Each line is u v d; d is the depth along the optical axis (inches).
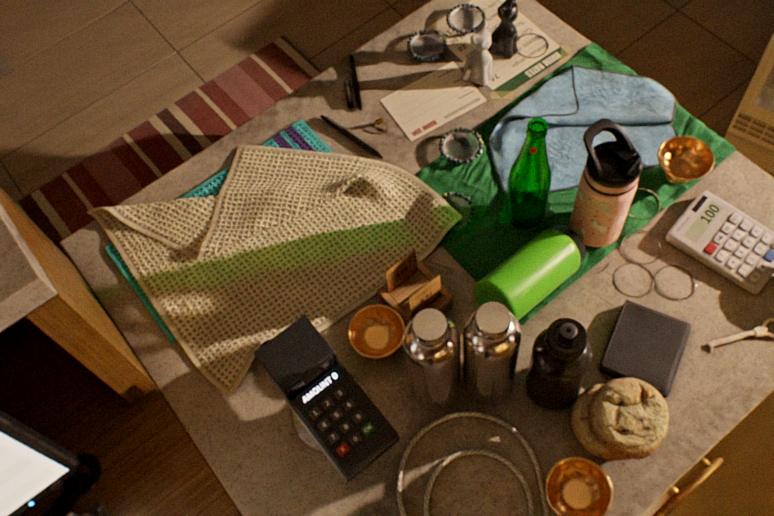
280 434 41.00
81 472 40.80
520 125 48.57
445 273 44.75
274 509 39.18
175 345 44.03
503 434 39.99
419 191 47.33
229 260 46.14
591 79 50.45
